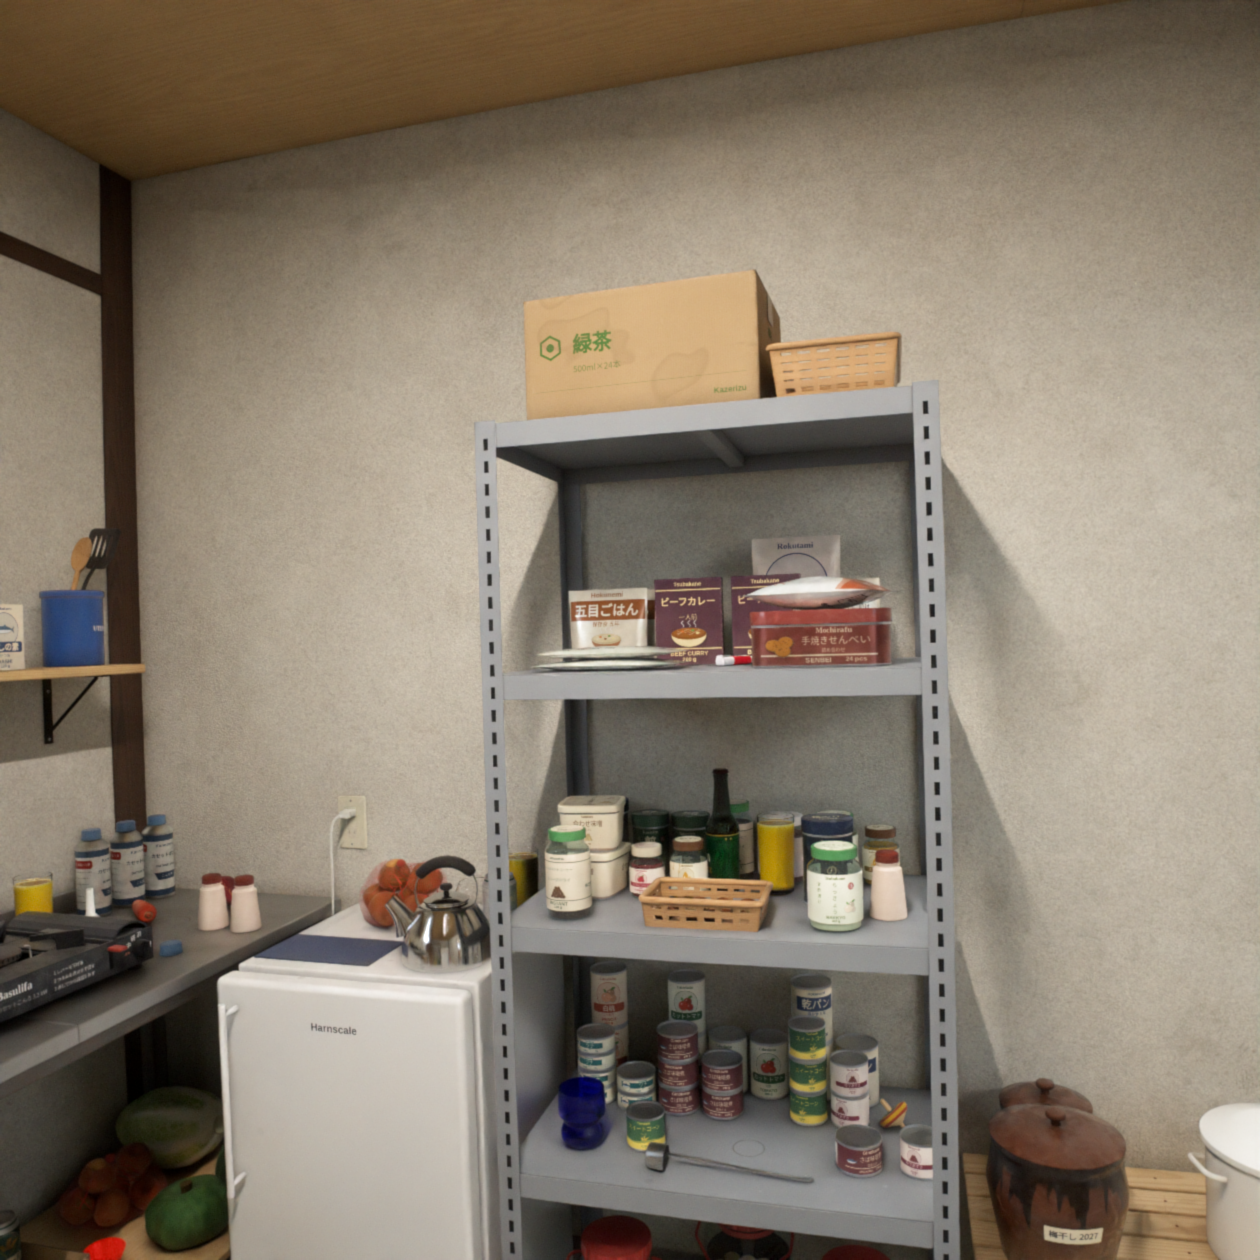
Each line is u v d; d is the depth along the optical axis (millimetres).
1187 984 1765
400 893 1941
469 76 1978
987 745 1855
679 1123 1775
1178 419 1761
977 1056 1864
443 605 2152
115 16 1730
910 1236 1455
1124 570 1788
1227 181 1734
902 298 1888
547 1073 1938
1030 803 1835
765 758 1967
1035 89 1819
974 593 1859
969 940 1866
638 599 1871
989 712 1853
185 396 2327
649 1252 1710
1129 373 1782
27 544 2061
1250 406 1729
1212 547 1749
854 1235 1477
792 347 1516
